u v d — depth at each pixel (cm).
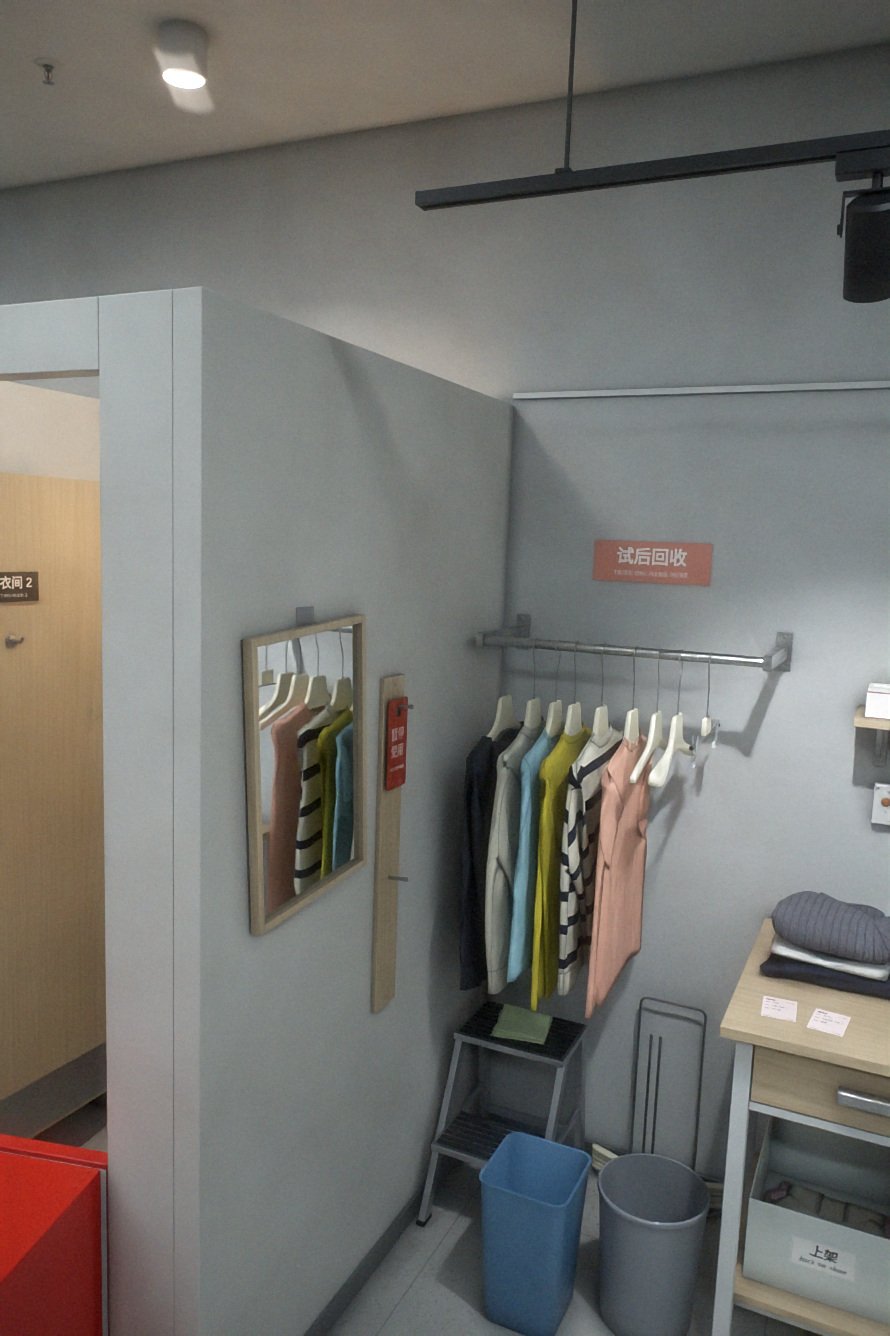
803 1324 209.2
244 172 308.1
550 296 270.4
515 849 251.9
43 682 260.0
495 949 245.0
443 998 271.4
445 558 246.8
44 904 267.3
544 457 276.1
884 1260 204.5
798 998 214.7
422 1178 269.6
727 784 264.0
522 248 272.4
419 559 233.9
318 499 192.3
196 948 171.9
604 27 227.0
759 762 259.8
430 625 242.5
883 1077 191.7
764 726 258.2
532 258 271.4
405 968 247.5
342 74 254.8
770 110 241.8
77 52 248.2
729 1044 271.4
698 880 270.2
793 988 219.6
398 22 228.1
